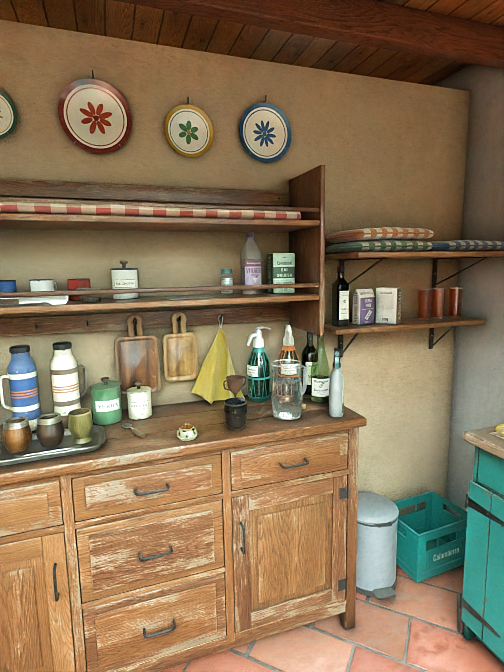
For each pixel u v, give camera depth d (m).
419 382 2.231
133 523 1.371
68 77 1.515
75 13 1.610
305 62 2.008
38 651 1.330
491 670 1.558
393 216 2.036
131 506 1.361
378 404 2.165
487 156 2.009
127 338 1.666
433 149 2.056
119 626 1.401
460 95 2.062
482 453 1.541
